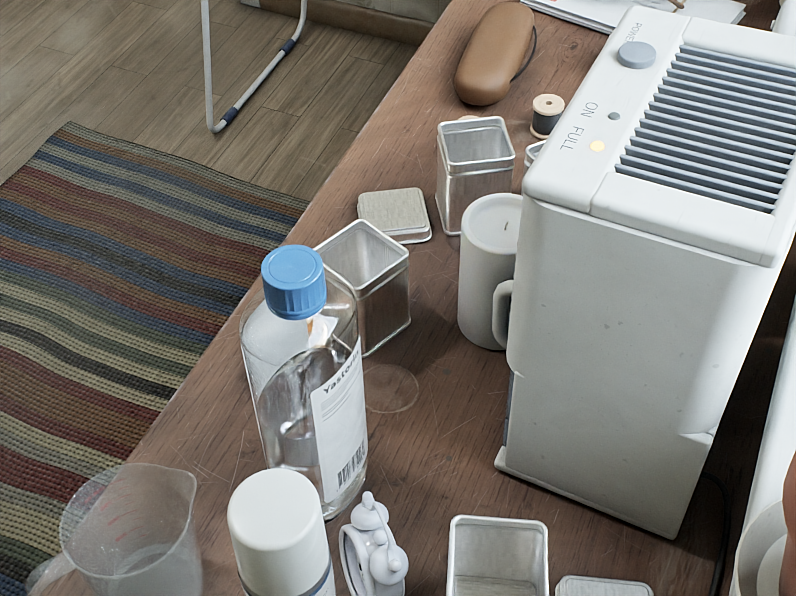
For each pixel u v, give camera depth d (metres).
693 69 0.593
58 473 1.756
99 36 2.655
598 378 0.614
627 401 0.616
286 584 0.516
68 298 2.033
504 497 0.732
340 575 0.695
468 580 0.686
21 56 2.599
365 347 0.813
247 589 0.535
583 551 0.703
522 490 0.736
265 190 2.234
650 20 0.623
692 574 0.691
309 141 2.359
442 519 0.721
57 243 2.139
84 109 2.452
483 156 0.927
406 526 0.718
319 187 2.251
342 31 2.657
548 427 0.674
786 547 0.476
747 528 0.517
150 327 1.976
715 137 0.549
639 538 0.709
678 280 0.528
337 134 2.374
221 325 1.971
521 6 1.088
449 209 0.891
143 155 2.321
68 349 1.944
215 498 0.737
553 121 0.986
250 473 0.751
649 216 0.510
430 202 0.946
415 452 0.759
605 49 0.606
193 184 2.252
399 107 1.043
